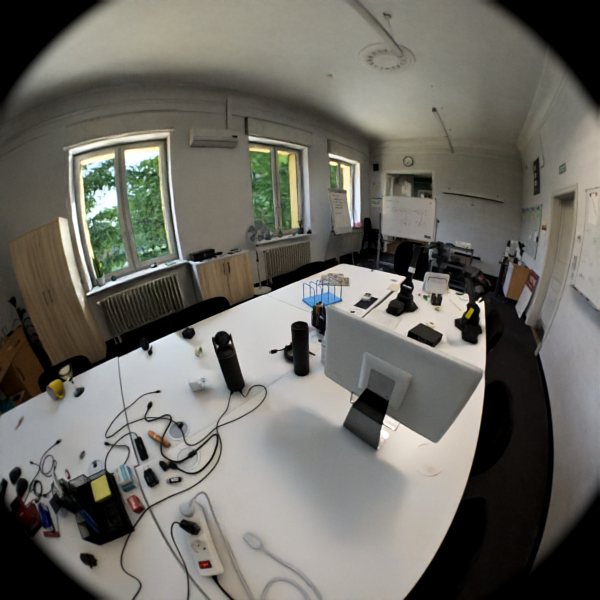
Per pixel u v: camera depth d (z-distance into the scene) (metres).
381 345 0.458
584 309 0.611
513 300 2.814
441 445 0.467
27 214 0.882
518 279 2.438
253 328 1.228
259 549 0.258
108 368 0.829
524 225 2.645
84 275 1.783
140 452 0.462
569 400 0.536
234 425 0.620
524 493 0.385
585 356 0.490
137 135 1.672
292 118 3.266
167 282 2.735
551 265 1.514
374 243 5.968
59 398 0.539
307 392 0.756
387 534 0.268
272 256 3.868
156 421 0.606
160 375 0.842
